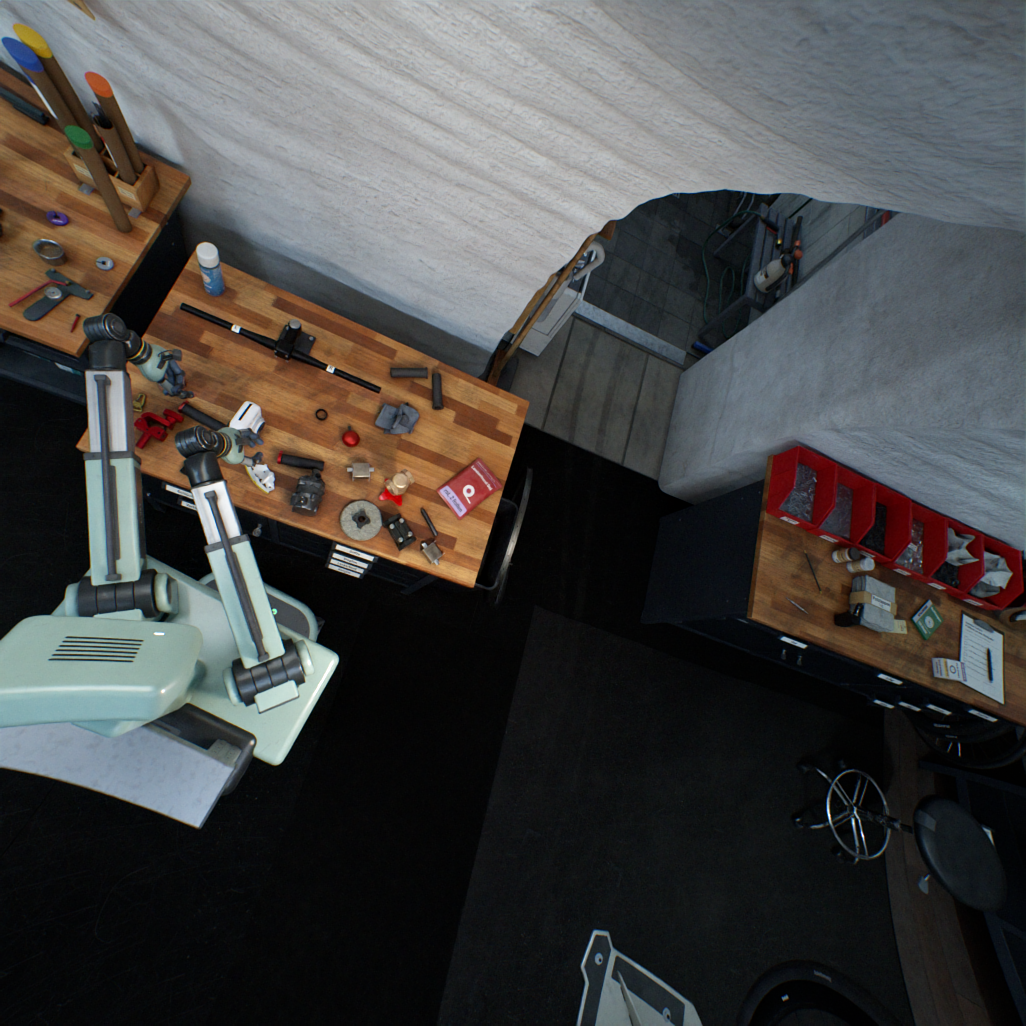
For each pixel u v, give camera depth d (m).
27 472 2.284
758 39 0.518
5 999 1.999
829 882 2.999
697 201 3.949
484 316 2.274
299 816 2.291
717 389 3.060
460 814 2.491
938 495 2.443
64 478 2.317
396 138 1.452
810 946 2.878
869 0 0.430
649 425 3.360
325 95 1.389
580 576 2.968
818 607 2.361
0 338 1.729
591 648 2.884
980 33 0.424
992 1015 3.108
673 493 3.255
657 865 2.721
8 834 2.044
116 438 1.245
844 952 2.930
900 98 0.506
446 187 1.601
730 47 0.552
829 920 2.946
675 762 2.882
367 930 2.273
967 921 3.207
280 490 1.775
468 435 2.033
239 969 2.131
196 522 2.437
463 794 2.516
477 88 1.083
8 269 1.687
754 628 2.509
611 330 3.440
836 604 2.397
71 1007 2.024
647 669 2.958
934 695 2.713
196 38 1.408
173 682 0.761
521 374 3.155
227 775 1.106
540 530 2.958
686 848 2.789
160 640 0.804
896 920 3.075
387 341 2.019
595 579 2.993
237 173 1.905
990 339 1.721
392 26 1.022
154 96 1.712
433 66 1.075
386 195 1.749
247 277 1.909
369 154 1.589
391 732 2.482
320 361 1.802
